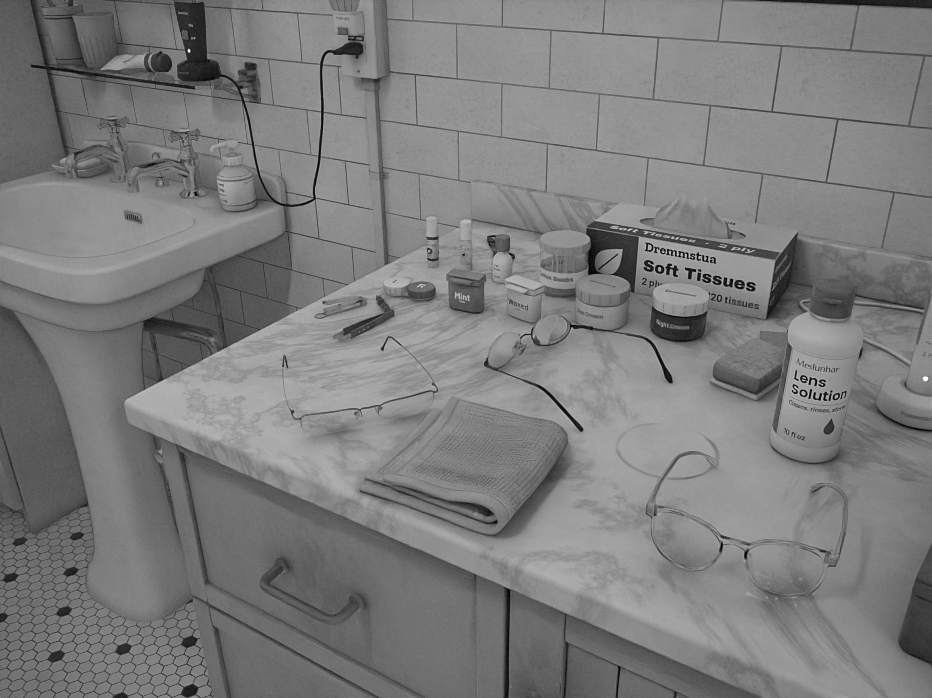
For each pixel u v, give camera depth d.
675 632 0.580
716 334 0.972
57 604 1.815
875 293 1.046
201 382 0.887
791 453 0.748
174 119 1.644
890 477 0.728
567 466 0.748
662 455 0.761
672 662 0.625
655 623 0.587
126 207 1.623
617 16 1.104
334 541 0.805
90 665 1.667
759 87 1.044
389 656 0.830
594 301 0.966
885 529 0.668
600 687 0.685
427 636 0.784
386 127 1.376
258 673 0.990
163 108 1.648
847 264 1.050
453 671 0.783
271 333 0.987
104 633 1.741
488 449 0.736
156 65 1.491
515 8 1.176
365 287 1.103
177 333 1.659
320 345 0.959
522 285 0.986
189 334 1.654
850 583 0.616
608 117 1.165
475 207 1.318
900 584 0.615
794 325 0.718
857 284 1.053
